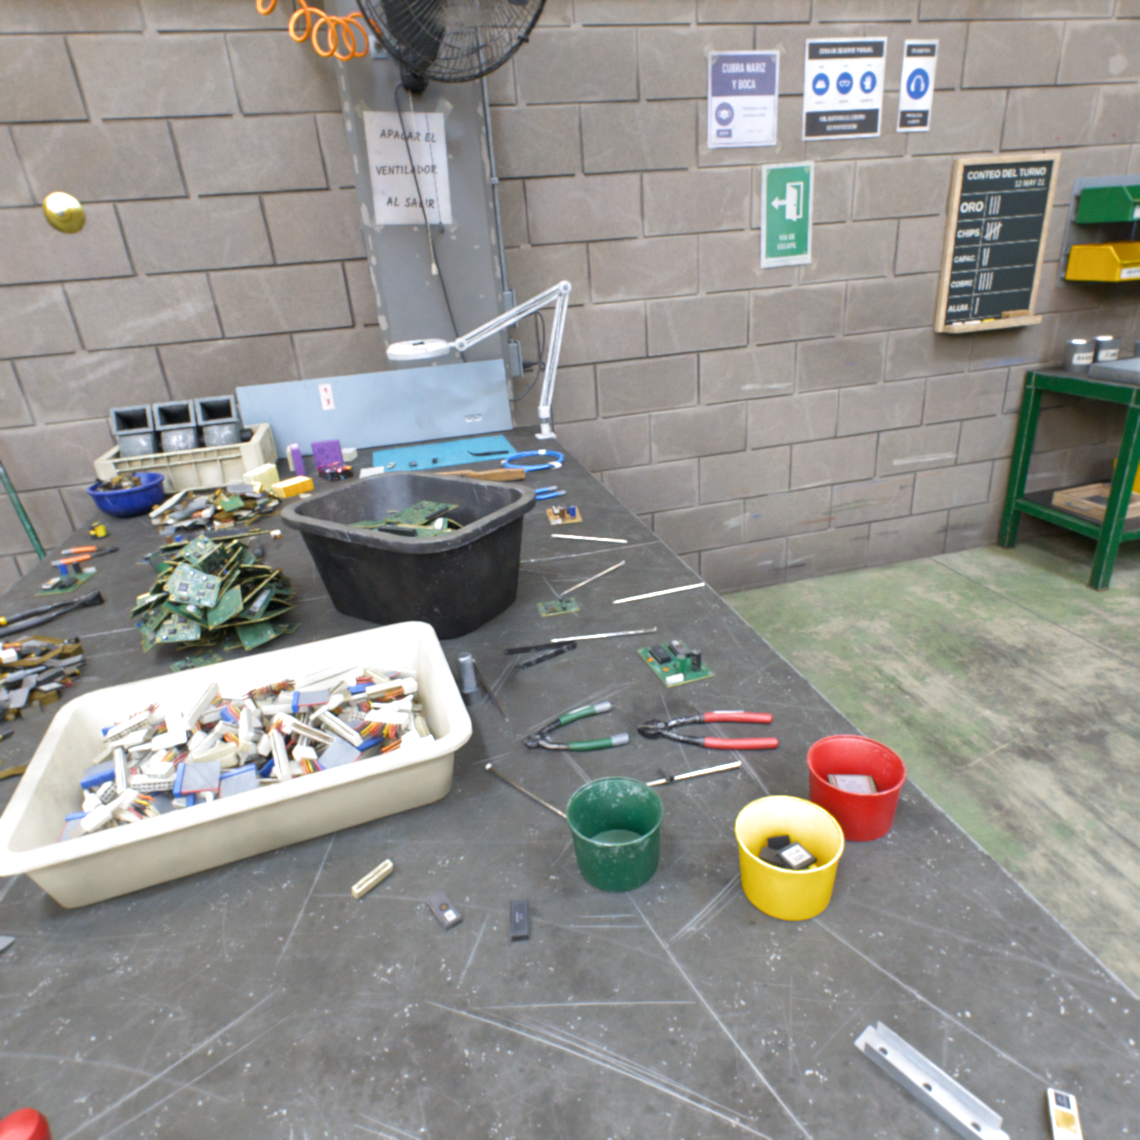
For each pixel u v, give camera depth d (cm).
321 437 221.1
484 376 228.8
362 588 109.9
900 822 67.6
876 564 325.0
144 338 222.6
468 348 227.0
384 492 128.3
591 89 227.5
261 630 108.6
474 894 63.6
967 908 58.6
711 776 75.4
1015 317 287.6
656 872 64.3
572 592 118.7
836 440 296.3
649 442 276.9
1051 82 262.9
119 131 202.5
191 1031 53.8
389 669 88.5
